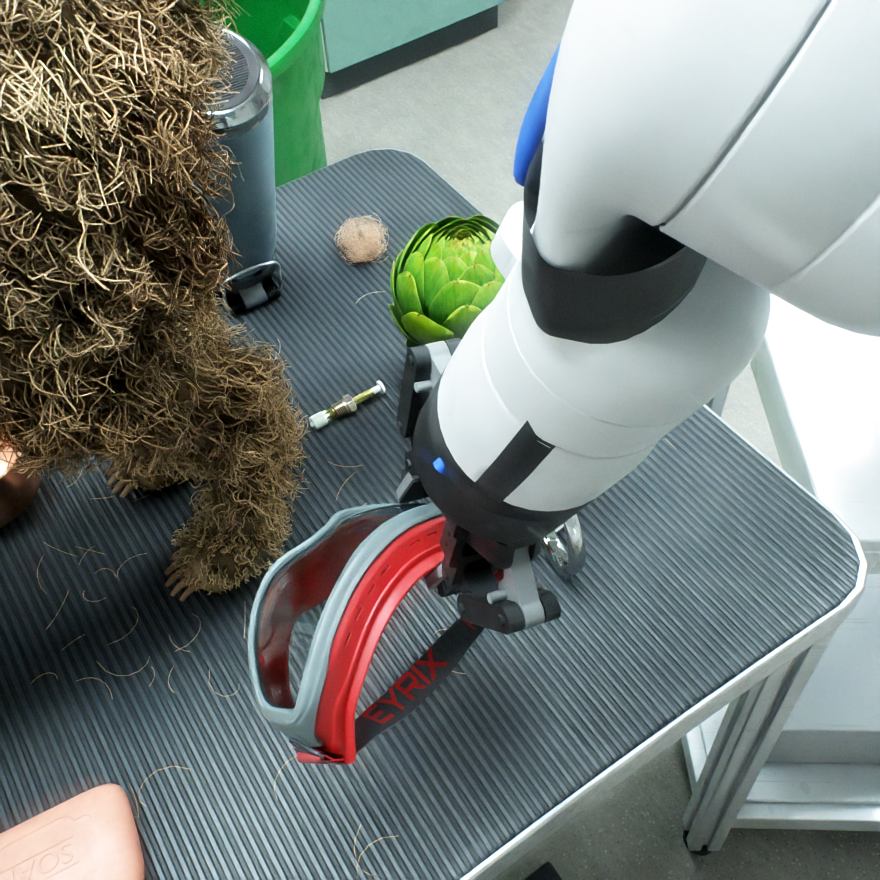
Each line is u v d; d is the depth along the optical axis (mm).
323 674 433
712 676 617
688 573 663
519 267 278
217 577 645
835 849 1354
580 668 624
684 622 641
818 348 887
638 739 594
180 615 662
